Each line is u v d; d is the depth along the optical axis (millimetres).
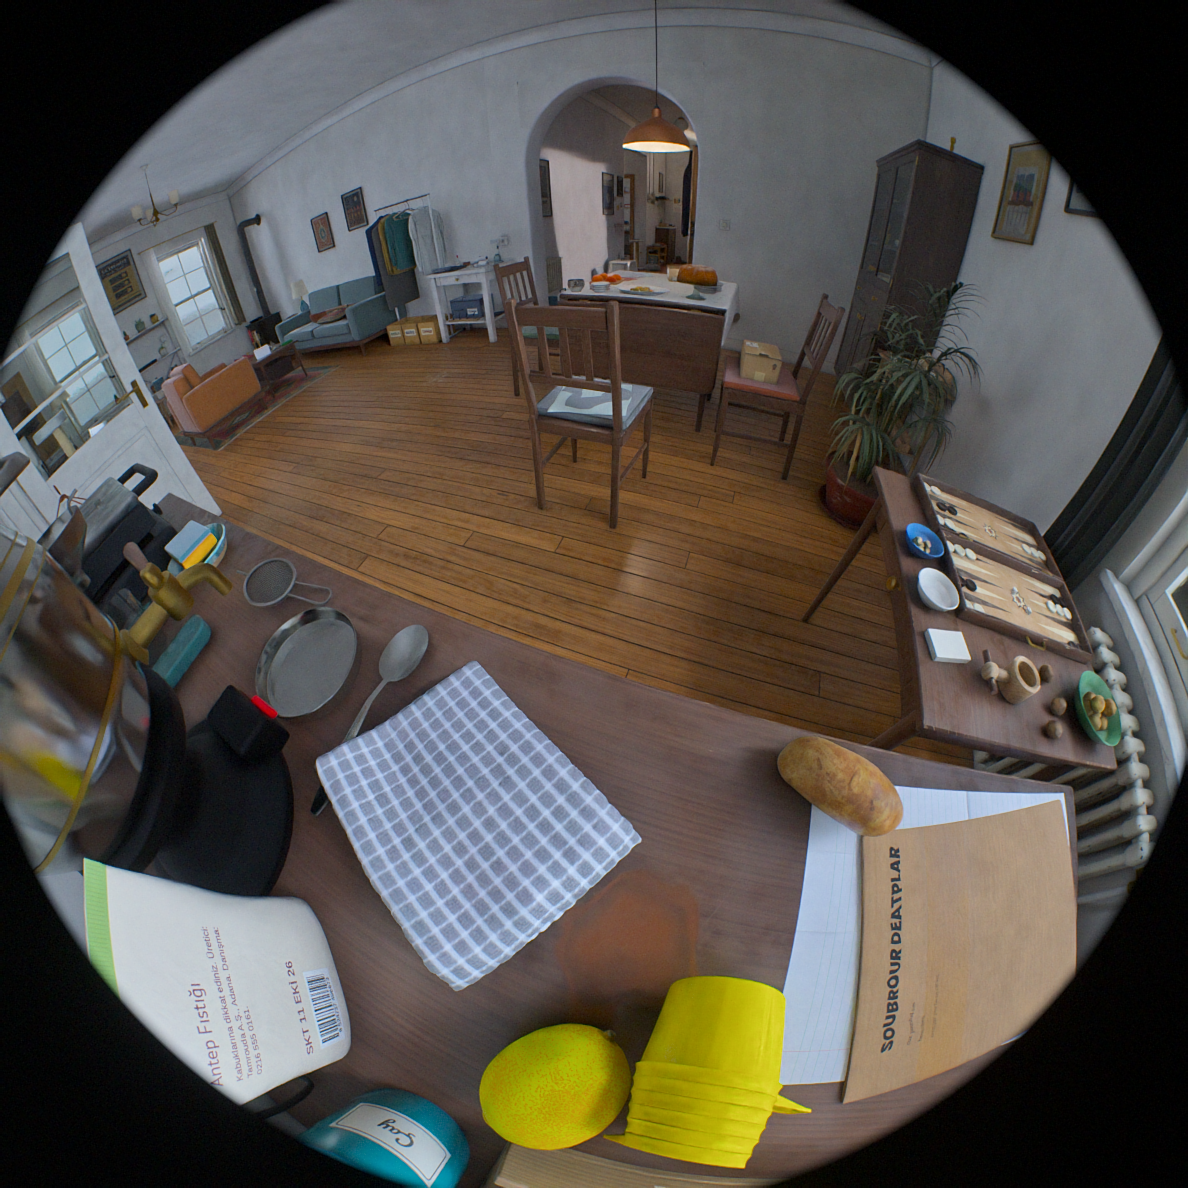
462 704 254
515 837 193
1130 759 293
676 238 7827
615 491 1557
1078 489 594
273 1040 83
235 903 132
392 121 2222
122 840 105
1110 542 465
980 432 1241
